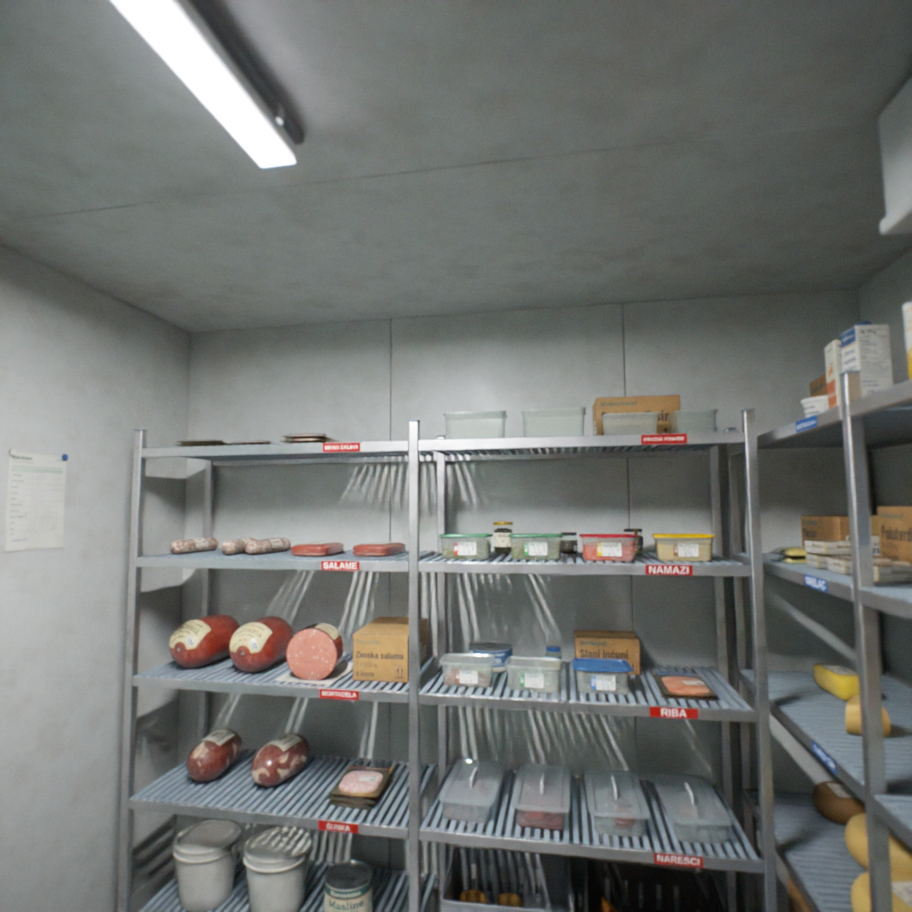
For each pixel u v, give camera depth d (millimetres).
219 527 2511
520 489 2285
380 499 2388
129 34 959
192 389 2593
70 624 1943
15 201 1480
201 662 2069
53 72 1040
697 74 1059
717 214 1574
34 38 963
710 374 2190
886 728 1408
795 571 1519
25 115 1154
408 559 1908
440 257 1843
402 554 2152
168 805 1935
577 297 2203
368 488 2401
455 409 2362
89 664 2016
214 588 2491
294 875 1963
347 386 2457
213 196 1470
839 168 1356
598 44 989
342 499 2418
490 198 1490
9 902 1694
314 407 2477
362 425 2430
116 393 2172
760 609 1653
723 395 2175
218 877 2008
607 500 2220
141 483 2071
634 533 2018
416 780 1791
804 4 906
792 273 1977
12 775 1719
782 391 2137
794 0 899
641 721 2130
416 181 1410
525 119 1184
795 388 2130
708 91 1103
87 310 2044
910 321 1127
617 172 1375
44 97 1104
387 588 2350
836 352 1451
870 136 1236
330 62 1027
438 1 903
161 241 1716
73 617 1955
